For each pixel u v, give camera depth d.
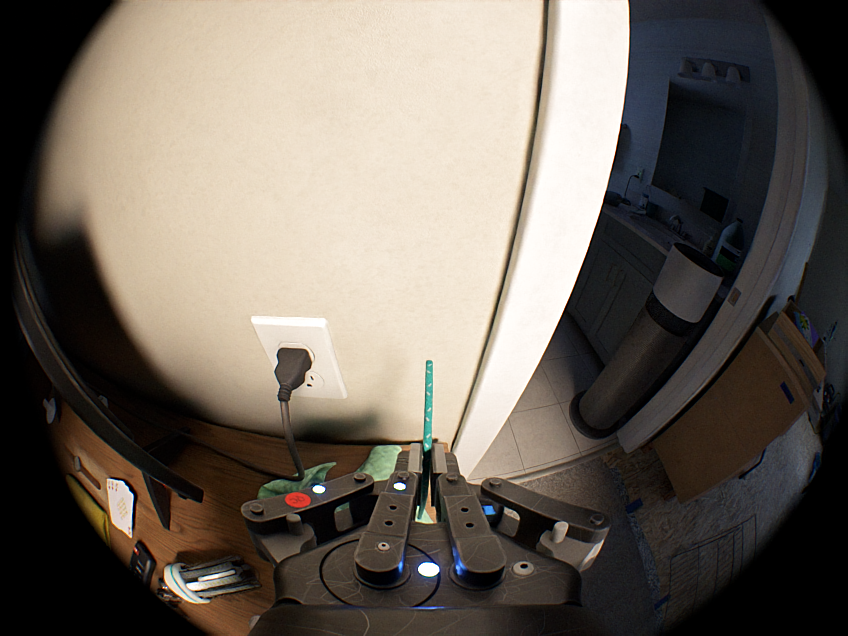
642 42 1.036
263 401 0.255
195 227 0.136
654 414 0.809
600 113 0.120
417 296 0.194
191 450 0.211
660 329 0.716
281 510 0.054
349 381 0.242
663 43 0.858
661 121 1.180
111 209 0.101
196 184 0.121
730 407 0.490
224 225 0.141
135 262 0.134
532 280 0.182
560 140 0.129
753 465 0.453
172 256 0.142
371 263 0.174
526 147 0.143
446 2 0.090
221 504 0.168
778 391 0.273
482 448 0.360
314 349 0.205
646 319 0.783
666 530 0.478
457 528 0.056
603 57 0.099
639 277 1.107
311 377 0.223
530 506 0.070
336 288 0.181
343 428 0.300
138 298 0.153
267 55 0.091
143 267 0.139
